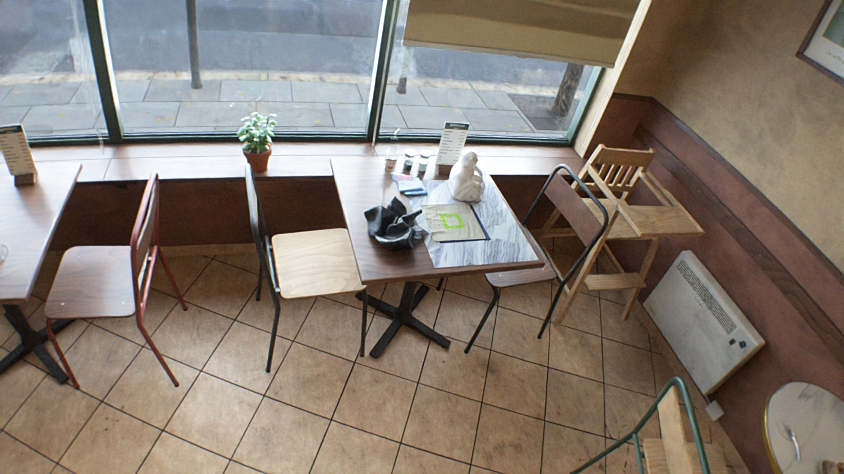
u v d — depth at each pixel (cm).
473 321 242.8
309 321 224.3
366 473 174.9
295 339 215.2
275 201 231.2
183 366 193.0
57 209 147.5
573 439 200.5
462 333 235.7
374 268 155.9
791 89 169.8
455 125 192.9
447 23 193.7
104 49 170.5
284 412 187.5
